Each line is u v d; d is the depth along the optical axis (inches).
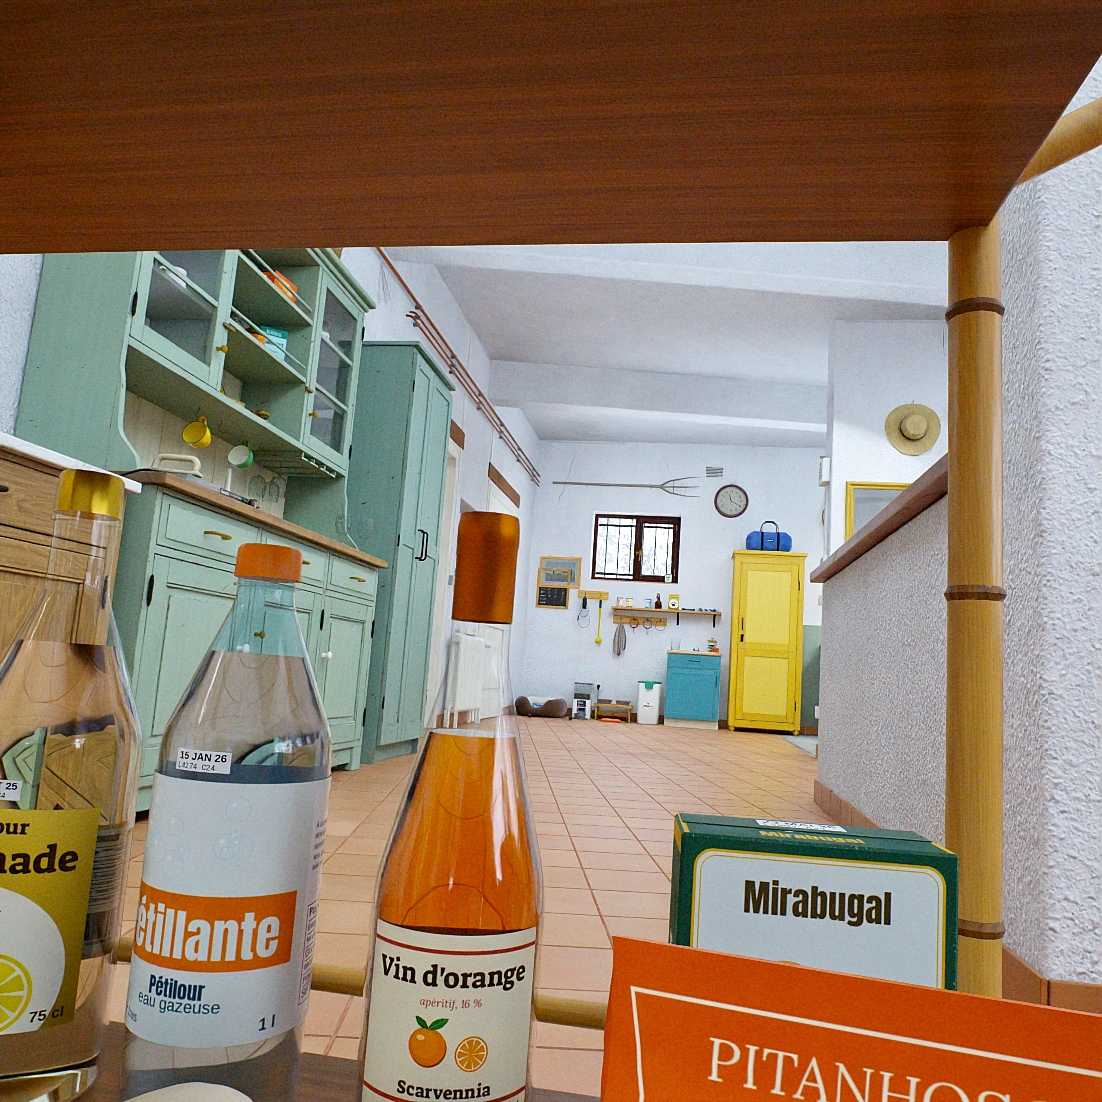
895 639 92.06
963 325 18.28
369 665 152.13
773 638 346.46
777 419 294.68
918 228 18.67
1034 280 51.58
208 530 93.64
